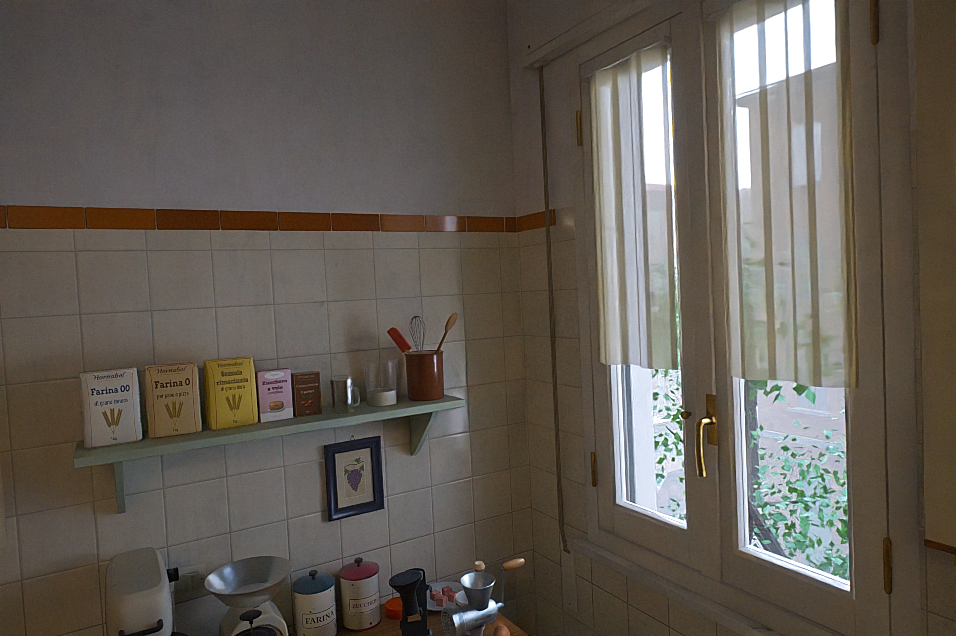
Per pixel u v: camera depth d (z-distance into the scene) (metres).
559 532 2.005
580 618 1.940
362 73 1.817
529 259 2.053
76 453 1.336
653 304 1.556
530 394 2.096
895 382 1.118
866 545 1.179
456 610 1.514
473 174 2.015
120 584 1.298
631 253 1.646
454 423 1.986
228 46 1.627
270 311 1.687
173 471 1.567
